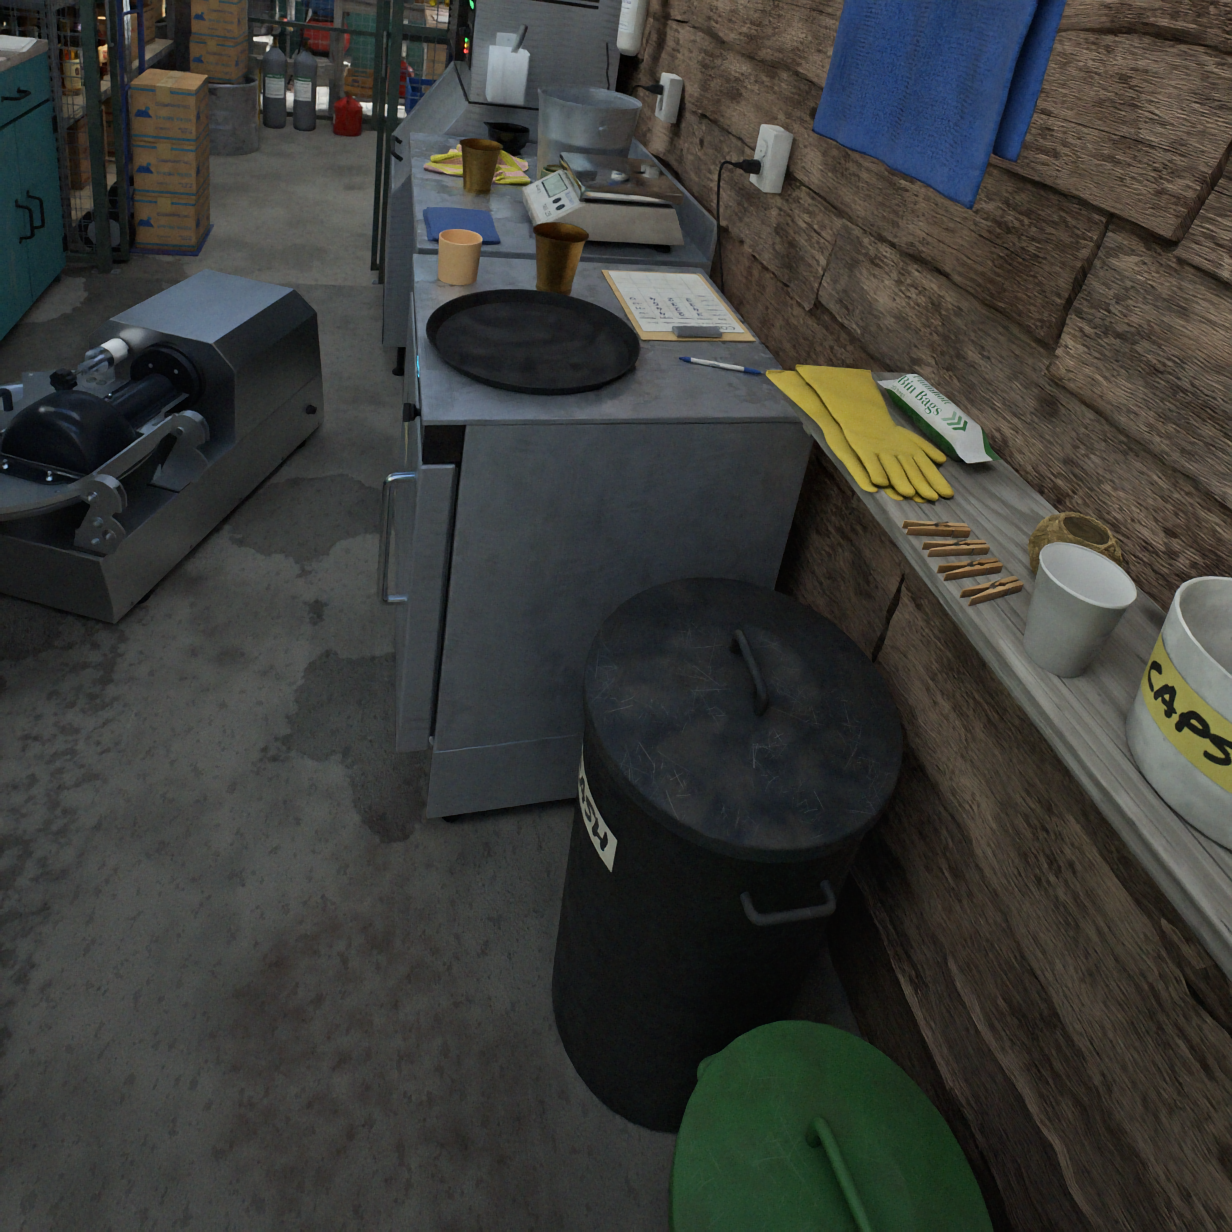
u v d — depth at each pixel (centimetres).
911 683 125.3
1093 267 97.7
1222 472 81.1
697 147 220.6
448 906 142.3
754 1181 84.3
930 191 126.7
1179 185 86.8
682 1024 109.7
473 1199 110.7
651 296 169.9
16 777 150.4
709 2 216.0
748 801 98.7
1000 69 66.5
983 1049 108.9
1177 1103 82.8
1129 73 94.1
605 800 106.7
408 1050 123.8
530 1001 131.8
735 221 193.7
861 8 86.1
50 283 315.5
